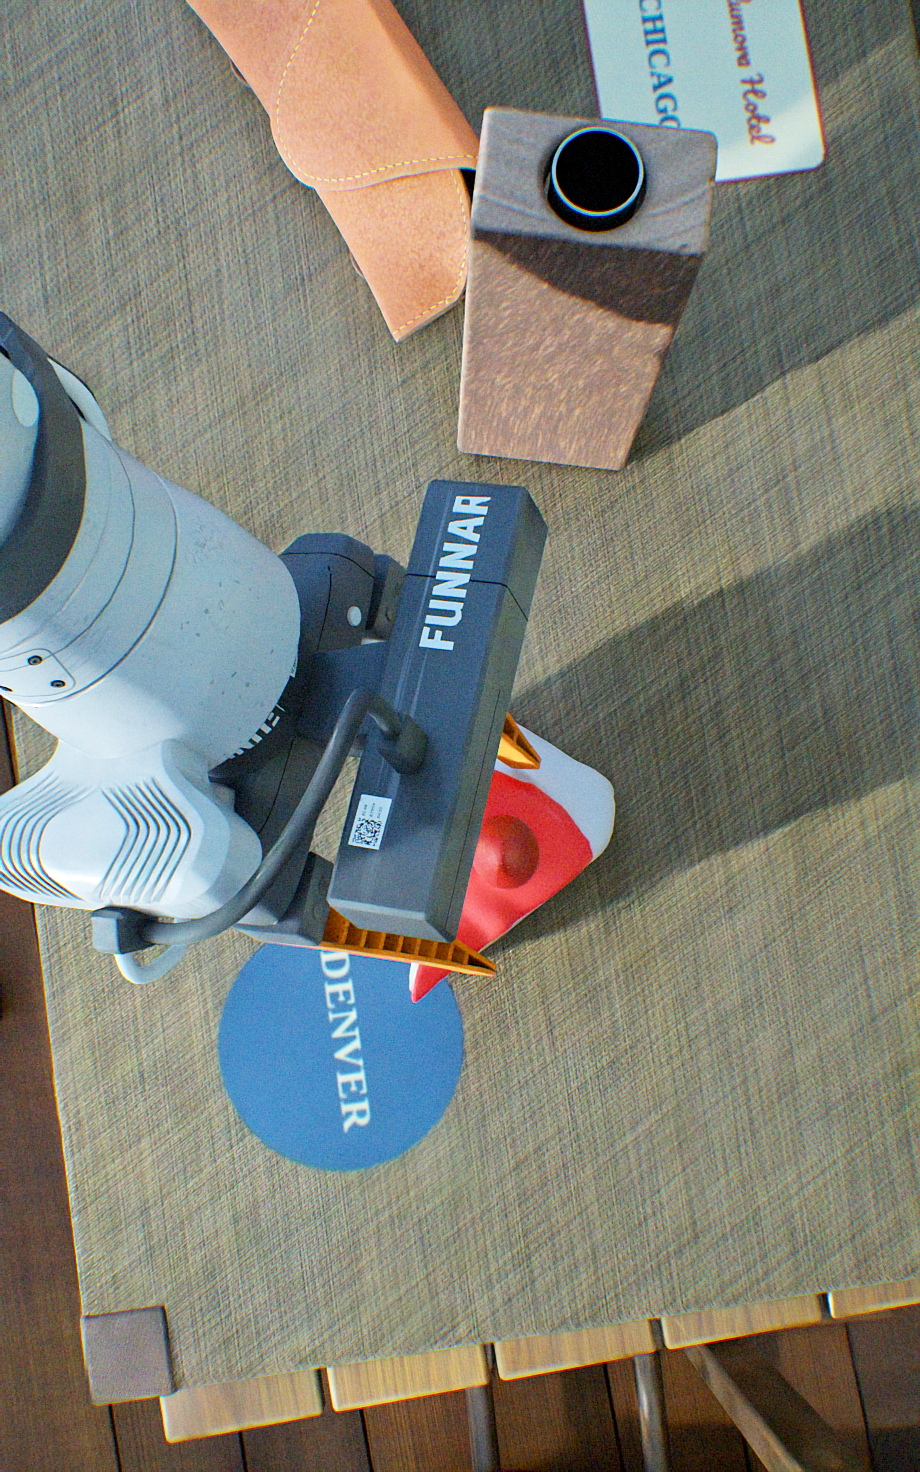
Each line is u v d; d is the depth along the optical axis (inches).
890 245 32.02
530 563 22.86
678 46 32.35
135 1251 30.23
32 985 55.52
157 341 31.79
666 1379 54.43
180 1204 30.31
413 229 30.88
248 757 22.87
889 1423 54.33
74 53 32.31
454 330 31.83
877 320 31.88
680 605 31.36
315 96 30.87
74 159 32.11
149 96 32.24
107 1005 30.63
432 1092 30.49
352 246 31.28
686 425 31.68
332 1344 30.09
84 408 20.14
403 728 21.13
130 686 20.68
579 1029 30.63
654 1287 30.21
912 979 30.74
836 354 31.82
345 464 31.58
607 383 27.13
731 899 30.86
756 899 30.86
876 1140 30.47
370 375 31.74
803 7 32.43
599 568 31.42
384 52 30.43
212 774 23.30
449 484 22.77
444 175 30.52
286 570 22.46
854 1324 54.62
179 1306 30.14
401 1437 54.23
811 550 31.47
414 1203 30.33
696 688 31.22
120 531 19.84
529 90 32.28
